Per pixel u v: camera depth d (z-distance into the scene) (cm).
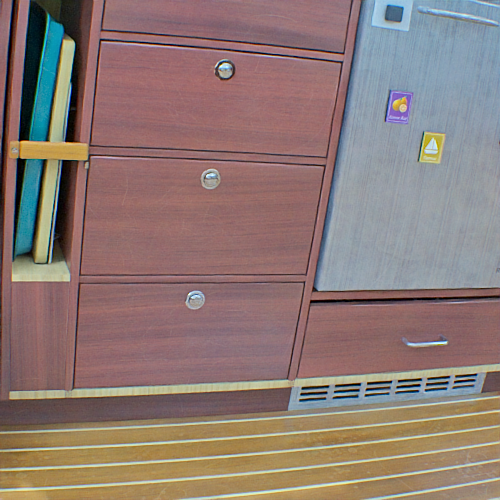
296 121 130.0
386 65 130.0
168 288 133.4
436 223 145.0
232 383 144.7
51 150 117.2
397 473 141.4
